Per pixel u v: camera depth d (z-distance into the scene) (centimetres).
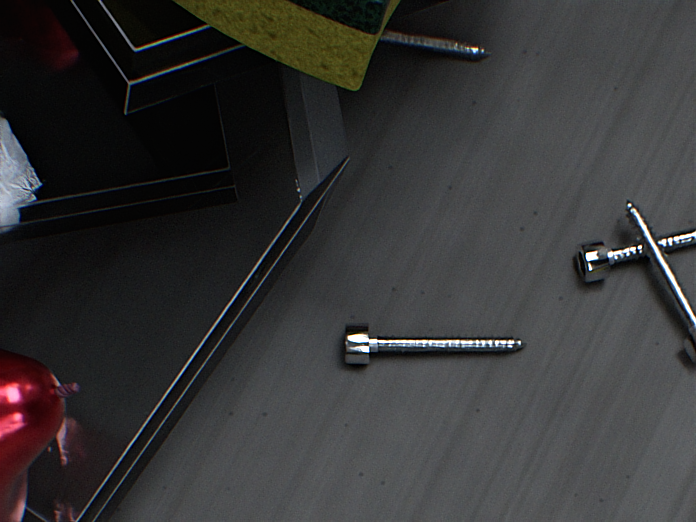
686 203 47.3
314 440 45.2
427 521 44.6
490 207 47.2
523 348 46.0
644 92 48.3
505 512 44.7
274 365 45.9
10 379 36.5
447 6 49.1
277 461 45.1
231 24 38.4
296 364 45.9
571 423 45.4
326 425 45.4
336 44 37.9
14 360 36.9
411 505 44.7
